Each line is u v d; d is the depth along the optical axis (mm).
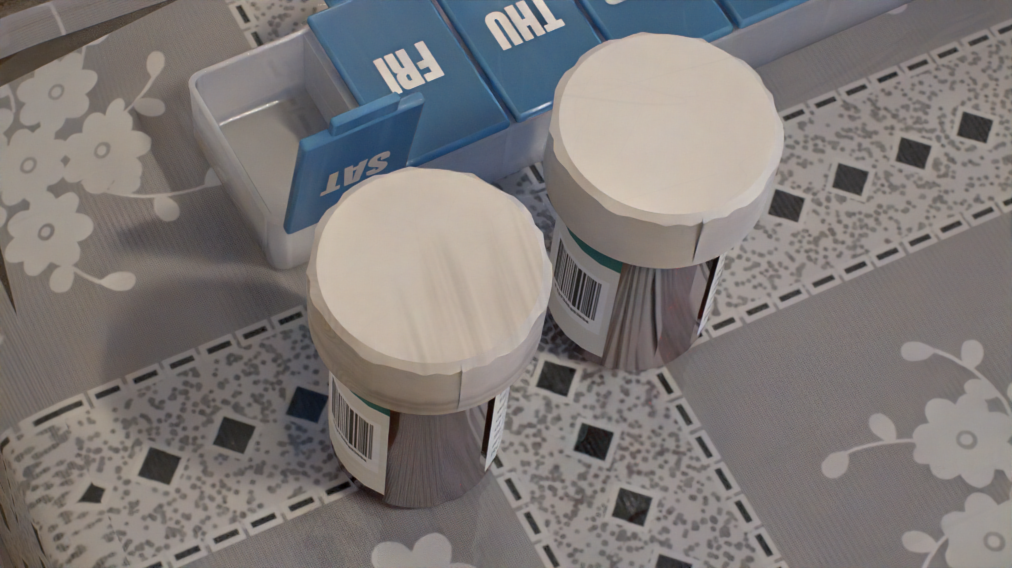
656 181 455
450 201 450
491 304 440
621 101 464
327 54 520
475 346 436
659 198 454
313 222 499
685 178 456
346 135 464
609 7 529
